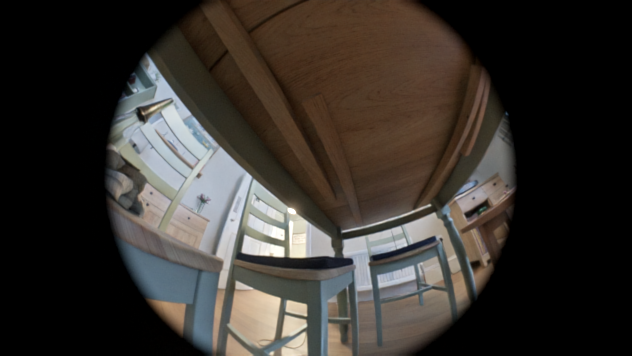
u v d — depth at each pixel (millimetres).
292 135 201
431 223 931
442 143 233
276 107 165
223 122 158
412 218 523
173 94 957
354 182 369
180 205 818
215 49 99
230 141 167
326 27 96
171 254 58
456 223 612
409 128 218
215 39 85
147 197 488
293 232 4759
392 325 264
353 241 1304
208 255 102
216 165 1784
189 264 72
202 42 80
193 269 82
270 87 142
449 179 356
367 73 148
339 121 224
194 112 114
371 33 94
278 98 155
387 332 223
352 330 228
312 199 443
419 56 99
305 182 368
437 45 67
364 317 449
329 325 418
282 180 294
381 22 75
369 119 216
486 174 608
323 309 138
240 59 105
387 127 225
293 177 350
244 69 117
